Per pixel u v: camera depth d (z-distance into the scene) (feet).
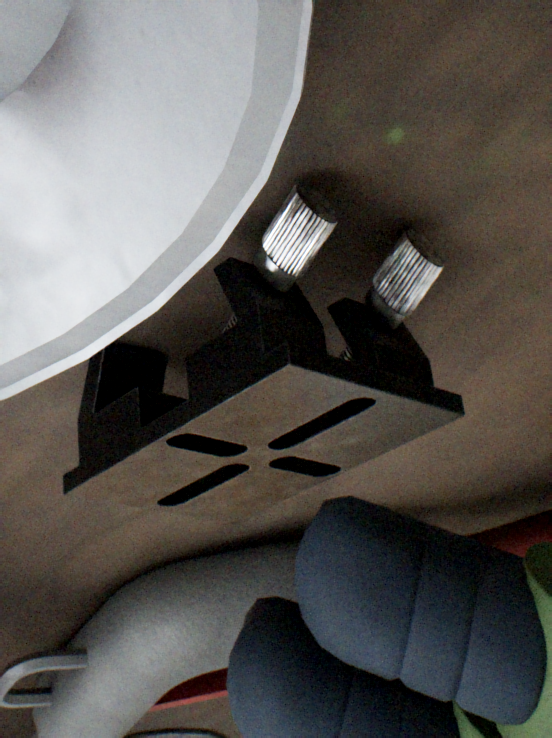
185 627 0.912
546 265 0.749
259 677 0.400
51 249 0.518
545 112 0.630
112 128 0.494
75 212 0.511
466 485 0.984
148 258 0.495
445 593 0.364
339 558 0.374
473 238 0.708
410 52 0.572
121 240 0.501
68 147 0.509
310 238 0.610
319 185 0.634
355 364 0.603
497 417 0.899
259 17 0.403
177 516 0.906
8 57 0.504
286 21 0.406
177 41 0.450
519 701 0.357
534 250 0.733
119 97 0.486
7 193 0.525
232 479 0.700
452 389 0.848
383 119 0.605
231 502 0.737
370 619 0.367
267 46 0.414
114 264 0.506
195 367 0.625
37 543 0.885
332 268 0.696
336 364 0.593
